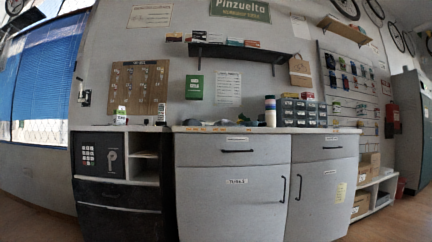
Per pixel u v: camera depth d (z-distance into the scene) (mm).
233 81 1317
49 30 1050
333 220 900
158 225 805
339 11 1505
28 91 1069
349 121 1470
